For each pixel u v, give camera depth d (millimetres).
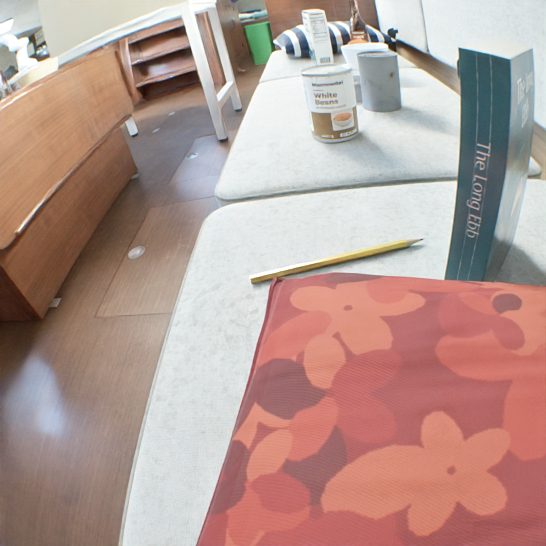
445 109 567
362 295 171
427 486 85
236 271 346
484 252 194
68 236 1241
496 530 63
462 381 111
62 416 770
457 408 103
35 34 2802
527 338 113
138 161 1921
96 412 769
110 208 1546
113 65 1374
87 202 1371
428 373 119
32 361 931
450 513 75
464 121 154
